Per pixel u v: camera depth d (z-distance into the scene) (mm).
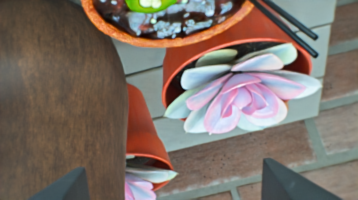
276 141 612
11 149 263
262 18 314
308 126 617
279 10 218
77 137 280
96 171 279
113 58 328
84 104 292
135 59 438
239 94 331
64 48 295
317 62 497
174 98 367
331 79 640
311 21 436
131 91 462
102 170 283
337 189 571
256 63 312
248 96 331
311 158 594
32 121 272
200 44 307
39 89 282
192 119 355
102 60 313
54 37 296
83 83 296
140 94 474
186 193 605
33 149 265
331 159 592
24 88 280
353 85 630
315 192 81
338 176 578
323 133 608
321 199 78
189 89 326
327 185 576
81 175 94
